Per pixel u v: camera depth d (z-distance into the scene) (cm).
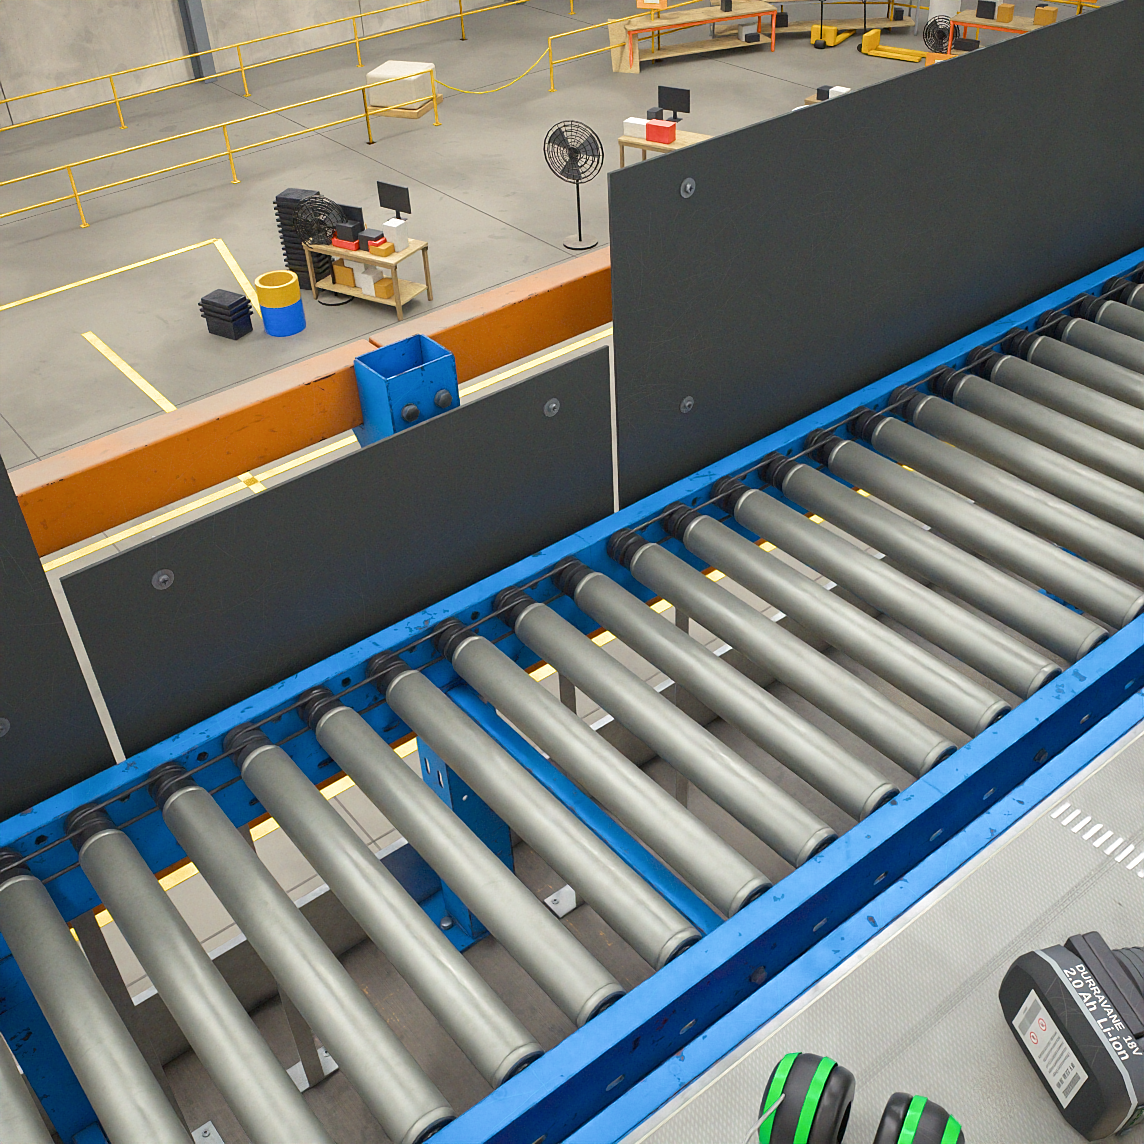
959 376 181.0
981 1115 93.9
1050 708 128.6
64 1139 145.0
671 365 158.1
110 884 116.1
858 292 174.5
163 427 135.3
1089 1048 89.2
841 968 104.8
